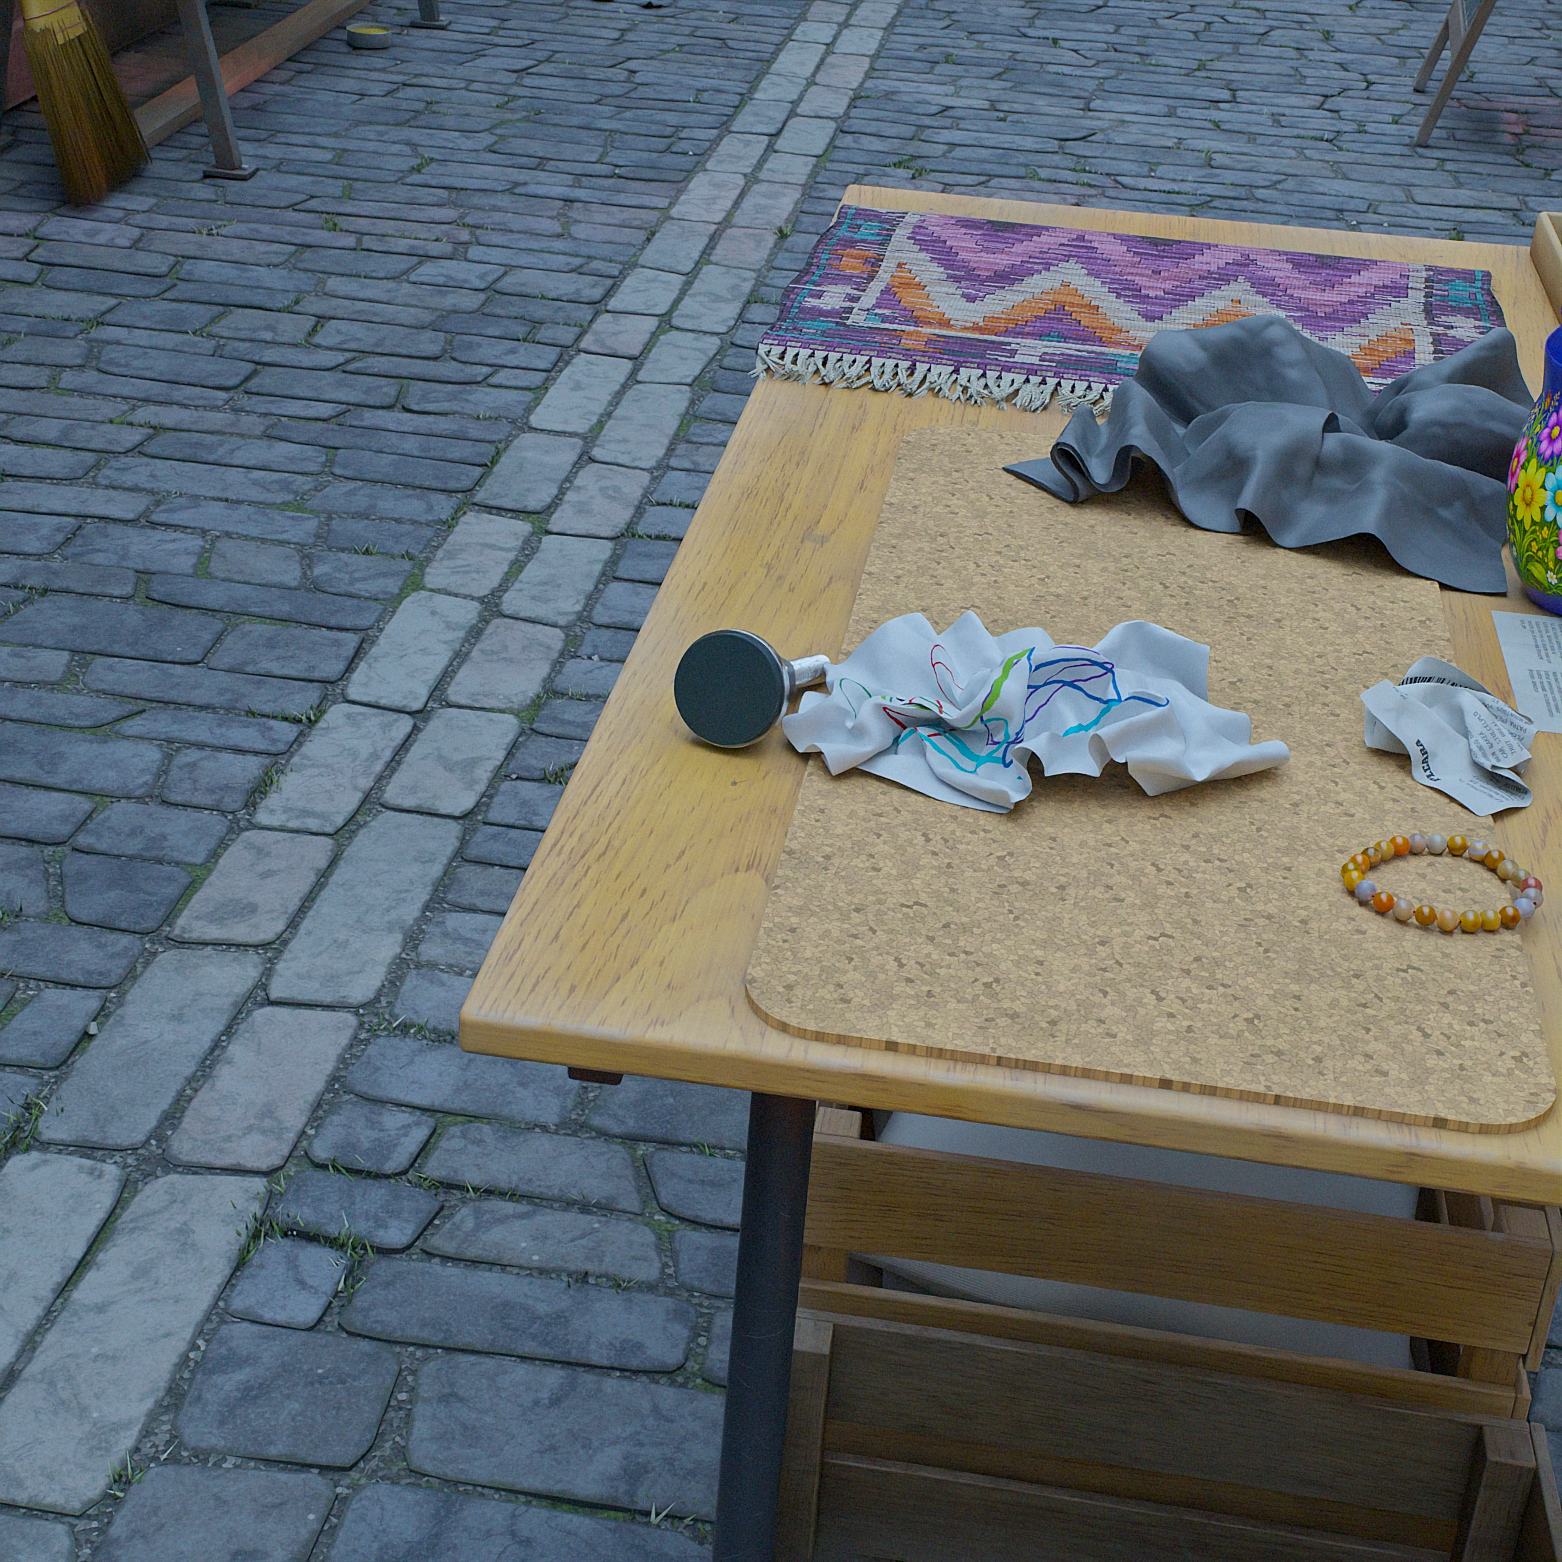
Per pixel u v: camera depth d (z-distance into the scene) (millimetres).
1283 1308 1498
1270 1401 1476
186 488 3095
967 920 885
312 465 3193
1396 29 6155
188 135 4559
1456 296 1589
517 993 832
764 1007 827
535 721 2603
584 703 2647
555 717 2611
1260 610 1145
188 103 4637
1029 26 5941
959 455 1300
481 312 3803
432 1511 1613
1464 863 946
